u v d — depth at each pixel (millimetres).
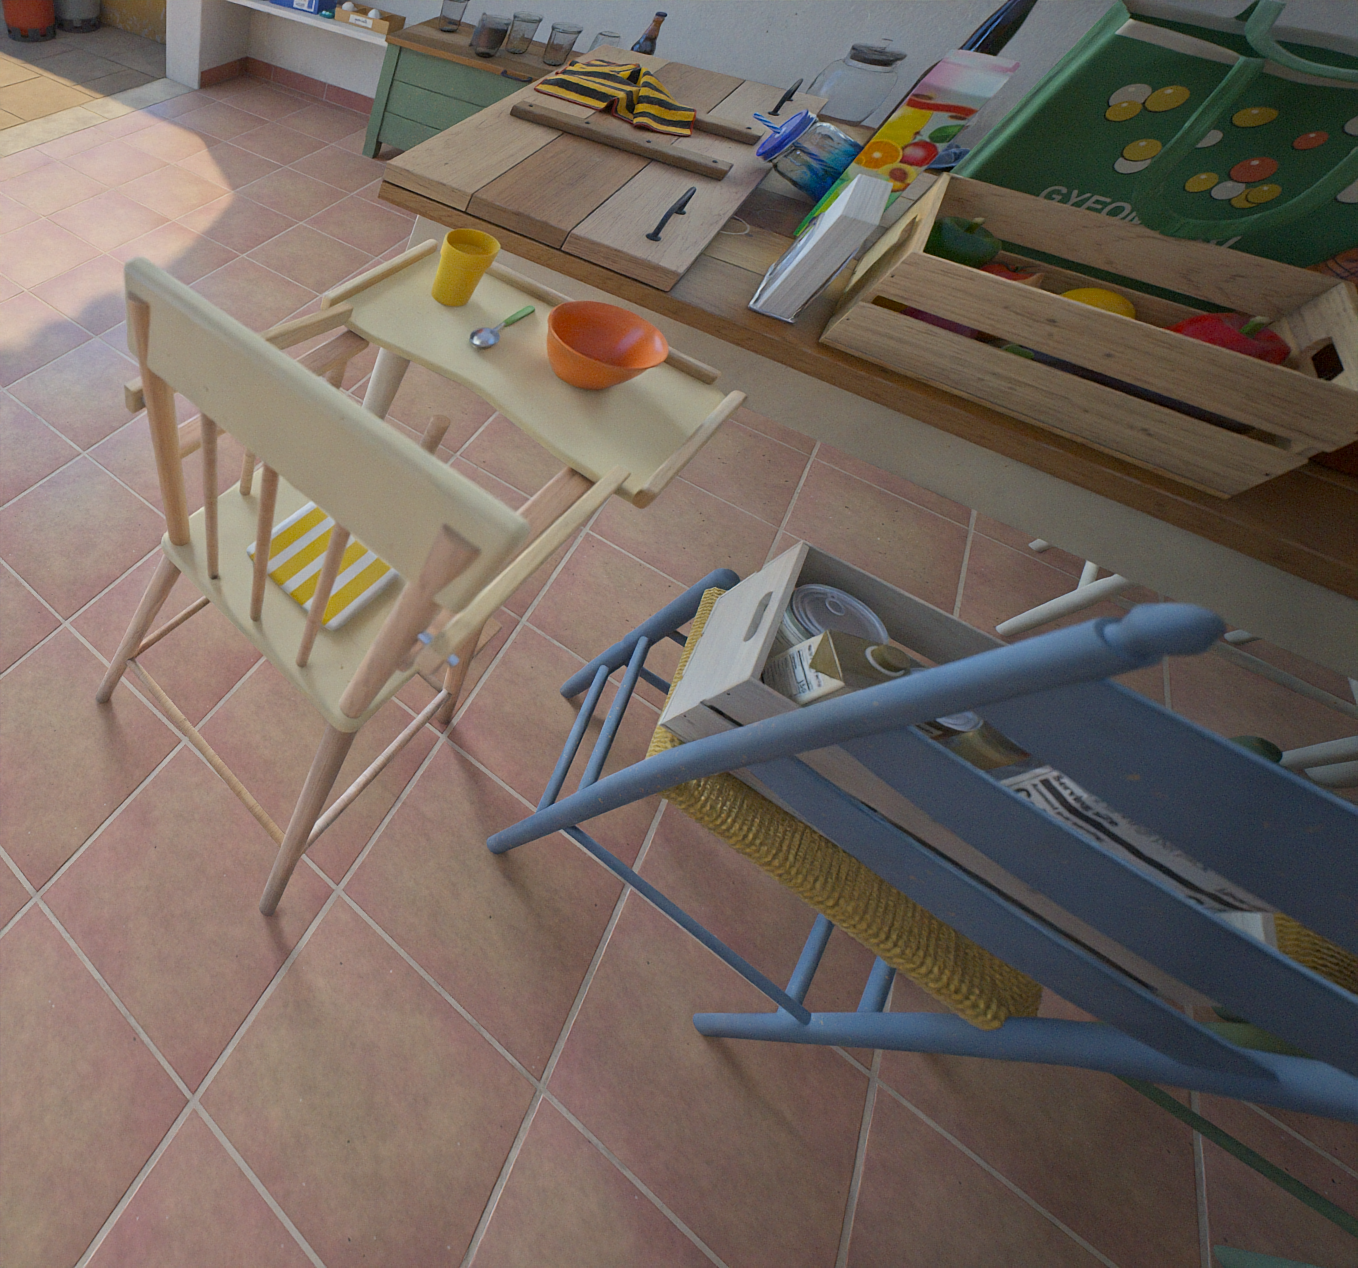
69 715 1207
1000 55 1806
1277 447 595
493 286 829
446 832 1099
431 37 2483
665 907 853
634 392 702
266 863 1060
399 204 1000
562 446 644
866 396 737
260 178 2676
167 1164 835
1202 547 665
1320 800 320
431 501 353
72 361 1872
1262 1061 450
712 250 894
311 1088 886
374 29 2700
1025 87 1807
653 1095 893
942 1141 873
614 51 1363
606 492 576
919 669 707
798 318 793
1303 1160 872
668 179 966
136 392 588
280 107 3183
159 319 477
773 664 700
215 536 672
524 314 776
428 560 376
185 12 3101
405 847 1082
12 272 2161
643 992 967
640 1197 830
